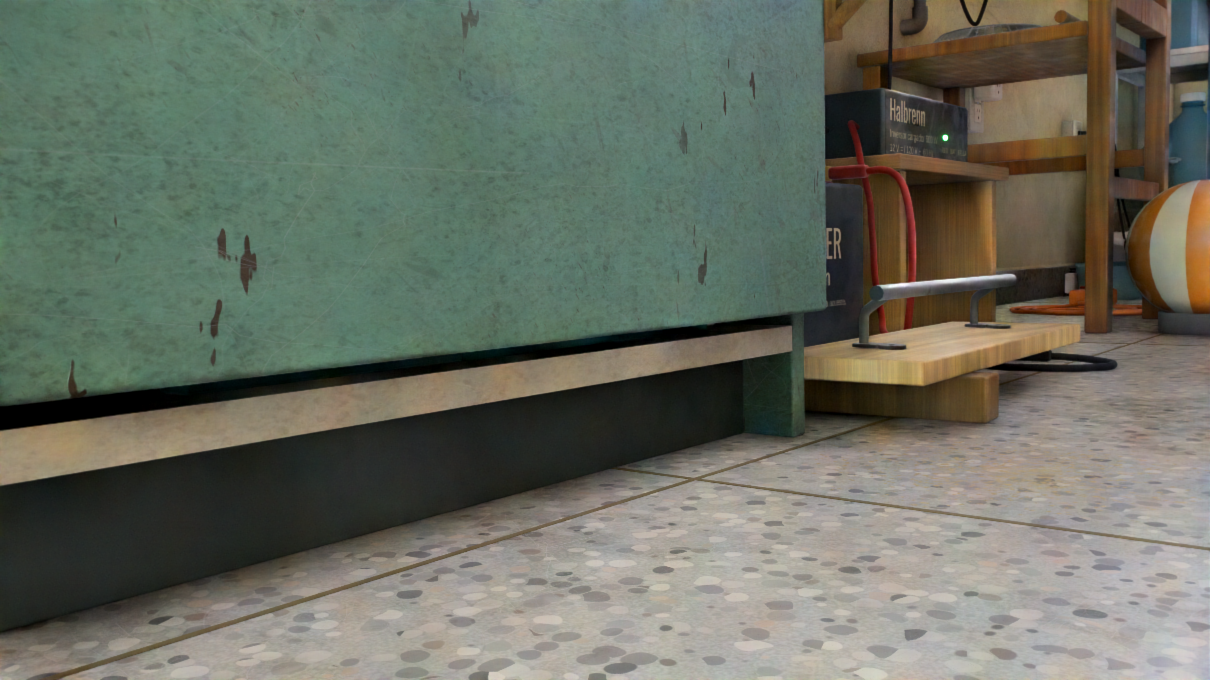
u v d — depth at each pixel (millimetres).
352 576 455
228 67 392
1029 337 938
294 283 416
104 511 422
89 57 353
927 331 1017
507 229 505
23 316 340
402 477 539
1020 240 2482
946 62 1746
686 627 383
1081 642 359
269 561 481
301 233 418
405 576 453
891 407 843
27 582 401
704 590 424
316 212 423
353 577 453
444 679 341
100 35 355
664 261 602
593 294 556
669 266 606
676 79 606
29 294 341
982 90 2129
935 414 823
